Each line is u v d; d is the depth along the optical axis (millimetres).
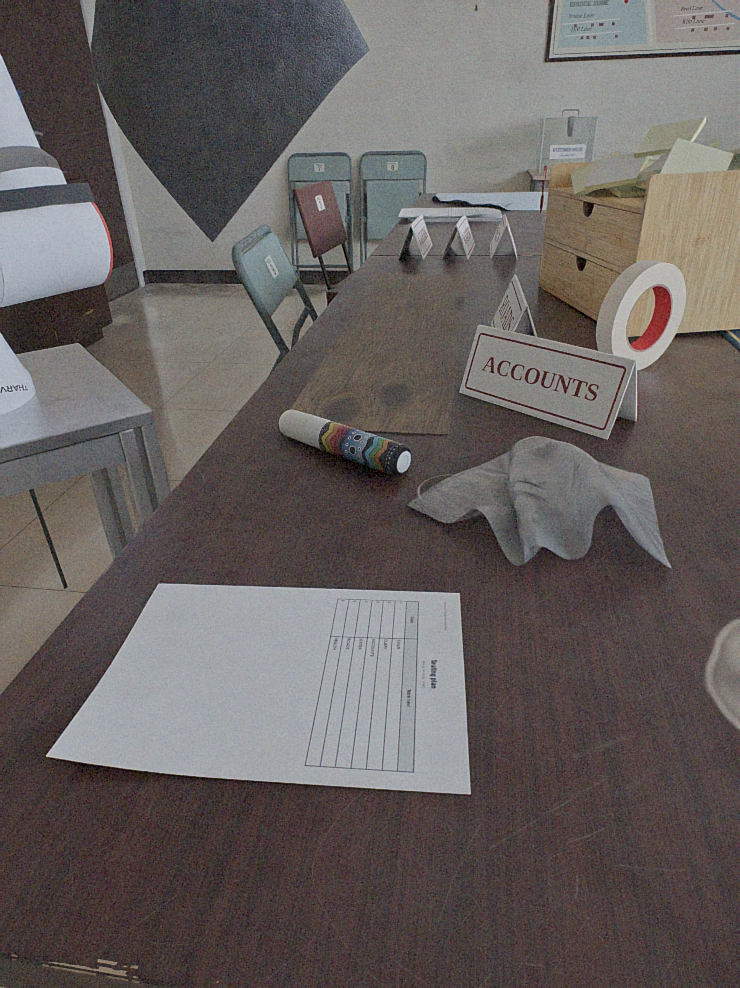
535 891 262
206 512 526
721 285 876
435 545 477
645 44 3683
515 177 4143
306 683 361
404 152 4146
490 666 370
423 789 302
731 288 880
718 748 319
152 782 310
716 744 321
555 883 264
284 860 276
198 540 491
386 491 548
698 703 343
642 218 821
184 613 415
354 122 4121
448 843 280
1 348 704
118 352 3387
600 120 3913
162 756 320
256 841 283
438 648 380
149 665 376
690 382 752
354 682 360
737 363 804
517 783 305
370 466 572
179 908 260
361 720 337
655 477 557
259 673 369
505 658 375
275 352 3317
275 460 605
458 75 3905
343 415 690
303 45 300
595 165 1004
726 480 550
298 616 409
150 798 303
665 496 529
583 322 982
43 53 3589
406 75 3946
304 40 300
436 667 367
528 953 243
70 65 3827
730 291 882
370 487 555
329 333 966
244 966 241
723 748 318
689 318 895
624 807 293
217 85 313
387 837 283
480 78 3896
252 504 535
